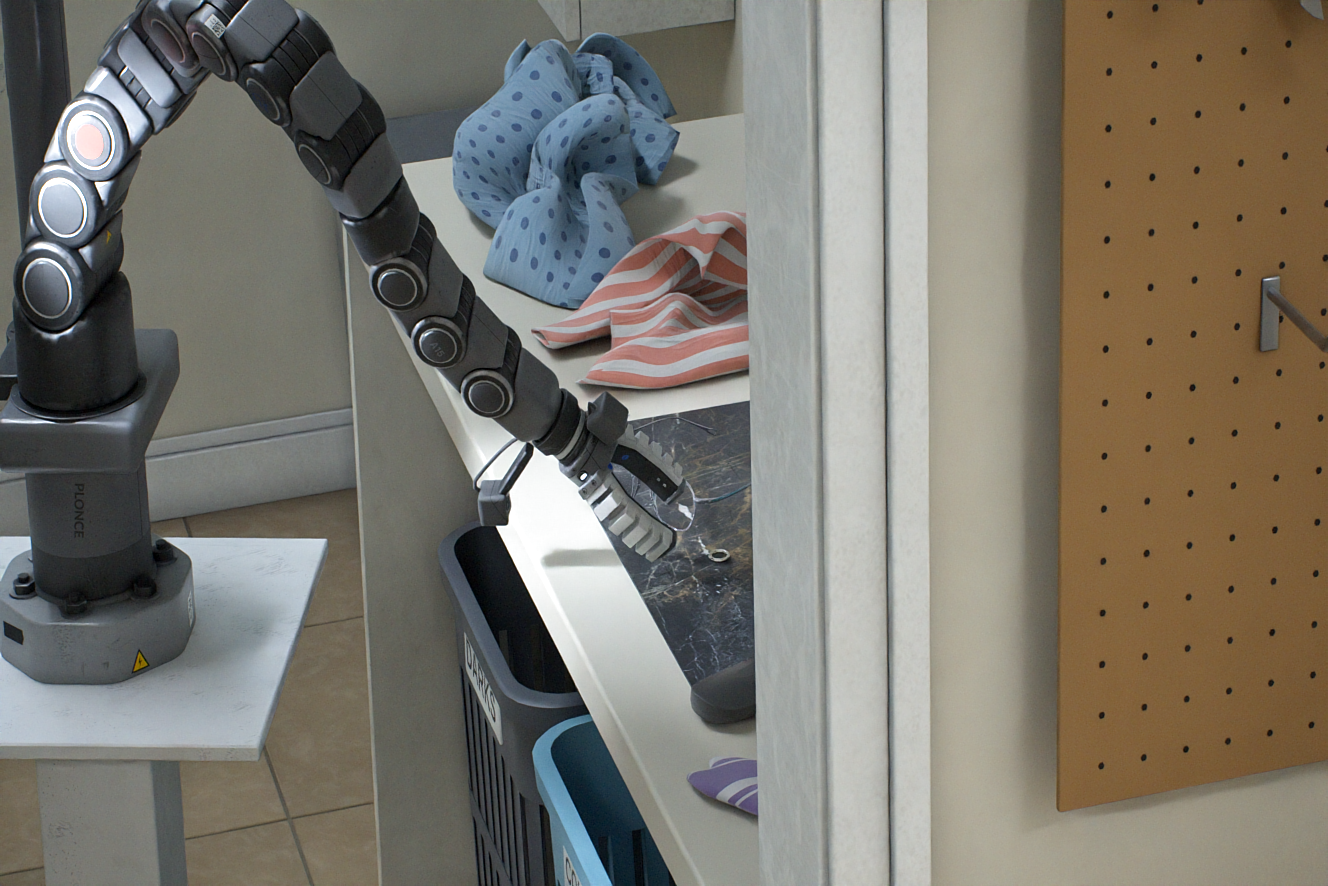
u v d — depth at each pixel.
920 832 2.153
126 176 3.135
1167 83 2.033
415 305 3.019
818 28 2.002
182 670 3.231
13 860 4.800
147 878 3.303
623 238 3.647
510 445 3.126
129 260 5.464
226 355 5.547
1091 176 2.037
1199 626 2.140
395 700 4.096
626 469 3.157
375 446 4.002
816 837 2.158
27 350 3.170
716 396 3.445
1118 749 2.149
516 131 3.772
